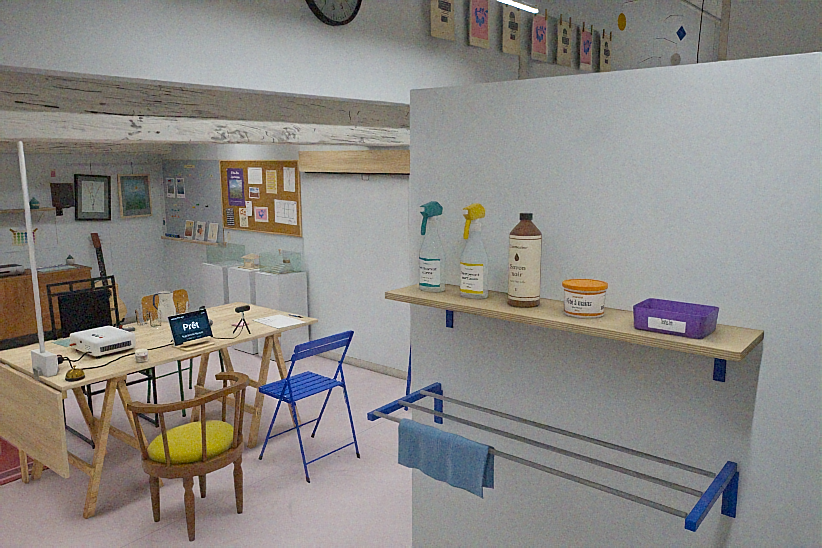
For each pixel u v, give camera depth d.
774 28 4.012
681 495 1.552
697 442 1.510
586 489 1.709
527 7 3.220
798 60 1.285
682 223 1.463
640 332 1.374
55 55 2.079
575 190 1.613
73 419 4.527
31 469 3.802
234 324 4.097
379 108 3.470
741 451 1.452
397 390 5.033
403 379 5.270
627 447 1.621
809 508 1.383
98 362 3.386
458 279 1.878
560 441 1.739
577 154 1.597
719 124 1.388
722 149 1.391
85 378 3.144
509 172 1.724
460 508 1.993
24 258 6.227
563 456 1.739
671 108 1.445
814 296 1.322
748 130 1.356
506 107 1.703
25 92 2.158
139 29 2.278
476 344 1.869
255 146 6.061
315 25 2.885
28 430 3.302
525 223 1.584
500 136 1.726
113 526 3.218
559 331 1.695
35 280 3.142
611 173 1.550
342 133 3.281
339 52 3.013
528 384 1.777
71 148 6.161
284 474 3.719
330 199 5.528
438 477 1.607
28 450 3.339
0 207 6.027
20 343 6.274
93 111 2.329
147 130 2.492
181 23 2.396
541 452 1.781
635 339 1.362
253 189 6.140
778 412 1.394
